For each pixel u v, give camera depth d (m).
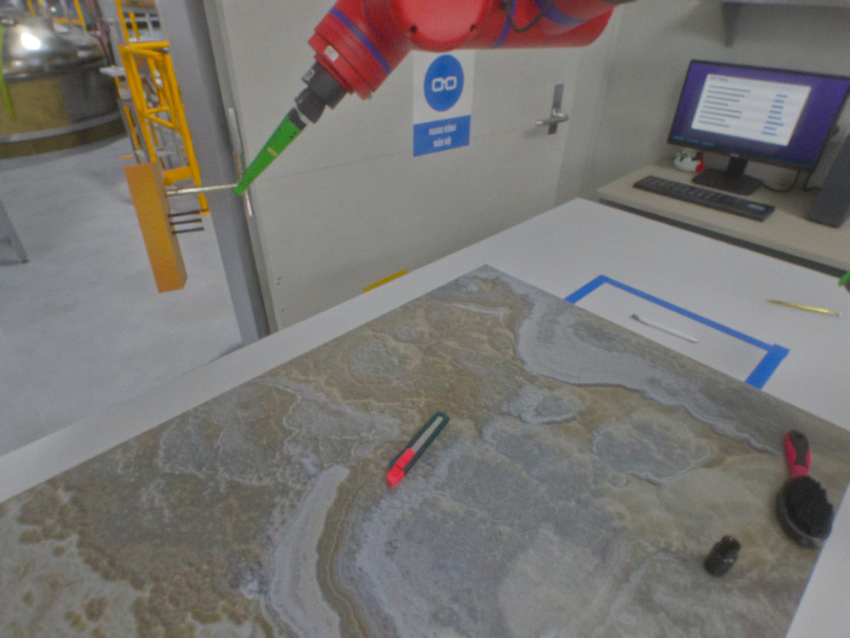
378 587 0.602
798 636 0.558
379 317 1.081
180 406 0.856
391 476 0.725
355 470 0.746
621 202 1.747
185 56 1.034
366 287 1.453
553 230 1.461
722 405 0.863
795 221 1.577
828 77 1.520
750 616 0.575
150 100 3.764
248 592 0.596
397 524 0.672
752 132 1.713
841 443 0.792
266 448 0.779
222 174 1.143
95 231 3.260
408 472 0.743
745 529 0.667
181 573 0.614
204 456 0.765
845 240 1.464
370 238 1.378
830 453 0.775
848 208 1.488
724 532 0.664
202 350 2.227
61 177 4.141
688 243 1.396
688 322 1.074
